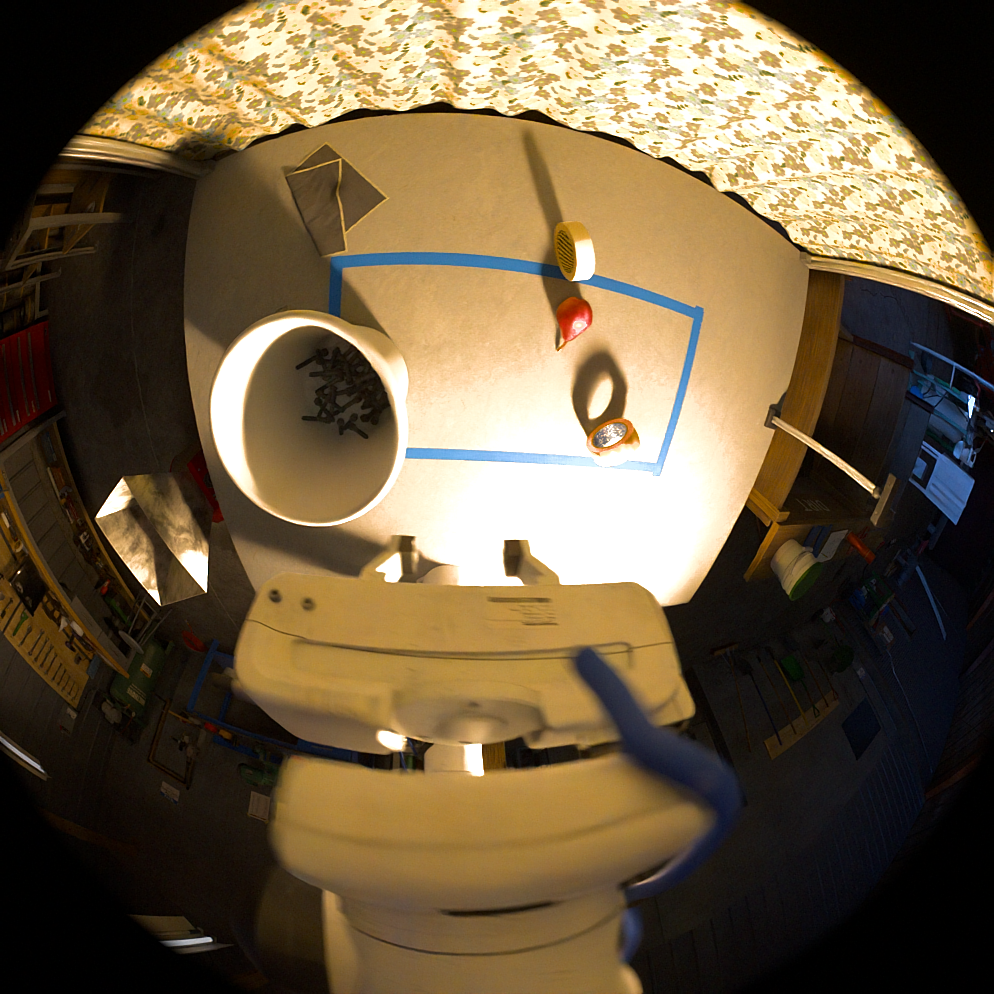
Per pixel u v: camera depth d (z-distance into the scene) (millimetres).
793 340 570
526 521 810
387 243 449
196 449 998
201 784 1285
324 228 404
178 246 684
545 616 139
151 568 842
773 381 640
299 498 450
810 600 3158
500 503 775
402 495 739
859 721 1889
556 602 147
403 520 776
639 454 736
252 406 411
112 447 1128
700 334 579
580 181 398
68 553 1112
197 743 1478
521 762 3903
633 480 774
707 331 574
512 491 760
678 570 989
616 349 598
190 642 2332
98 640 1098
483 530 813
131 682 1441
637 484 782
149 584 813
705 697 2857
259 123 178
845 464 447
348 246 439
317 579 140
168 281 769
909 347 1061
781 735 2111
